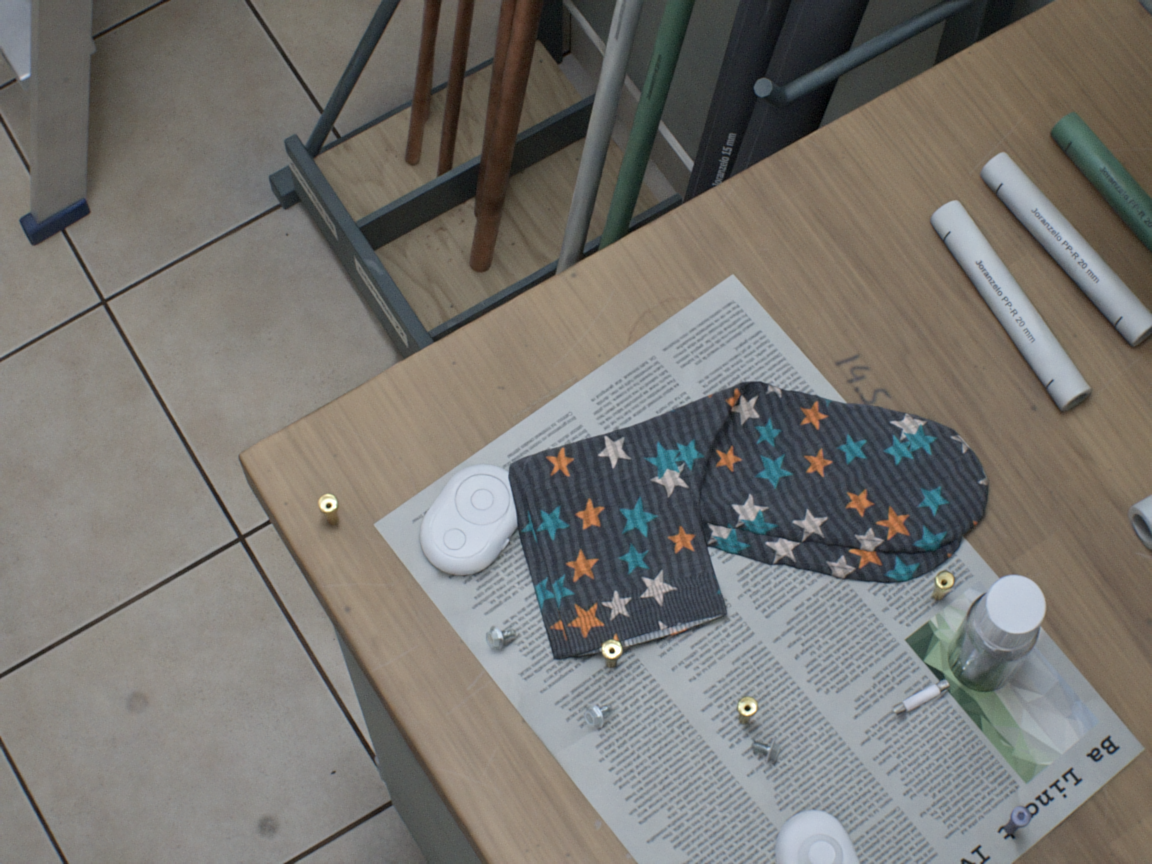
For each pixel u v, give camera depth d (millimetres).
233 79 2220
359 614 1053
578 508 1060
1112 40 1204
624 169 1666
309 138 2103
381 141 2107
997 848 1004
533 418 1098
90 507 2015
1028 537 1074
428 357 1113
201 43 2239
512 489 1064
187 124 2196
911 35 1296
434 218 2071
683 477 1064
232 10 2257
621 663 1043
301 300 2110
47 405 2059
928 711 1034
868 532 1063
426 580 1060
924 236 1147
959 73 1192
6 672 1944
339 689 1943
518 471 1068
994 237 1147
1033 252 1144
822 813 993
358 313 2105
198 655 1954
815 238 1145
